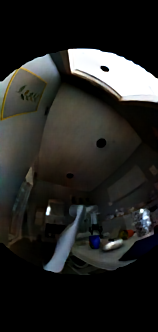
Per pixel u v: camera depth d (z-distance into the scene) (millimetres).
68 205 2902
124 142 1988
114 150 2194
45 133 1693
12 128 475
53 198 2808
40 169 2610
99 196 3237
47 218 2034
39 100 668
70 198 3223
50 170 2671
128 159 2403
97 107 1334
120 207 1973
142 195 1440
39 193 2622
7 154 536
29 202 2029
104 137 1881
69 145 2008
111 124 1619
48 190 2961
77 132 1762
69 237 218
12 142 573
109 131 1757
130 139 1907
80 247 324
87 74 498
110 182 2939
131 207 1600
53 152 2128
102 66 472
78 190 3817
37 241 1039
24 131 759
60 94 1079
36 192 2574
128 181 1852
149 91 706
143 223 240
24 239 778
